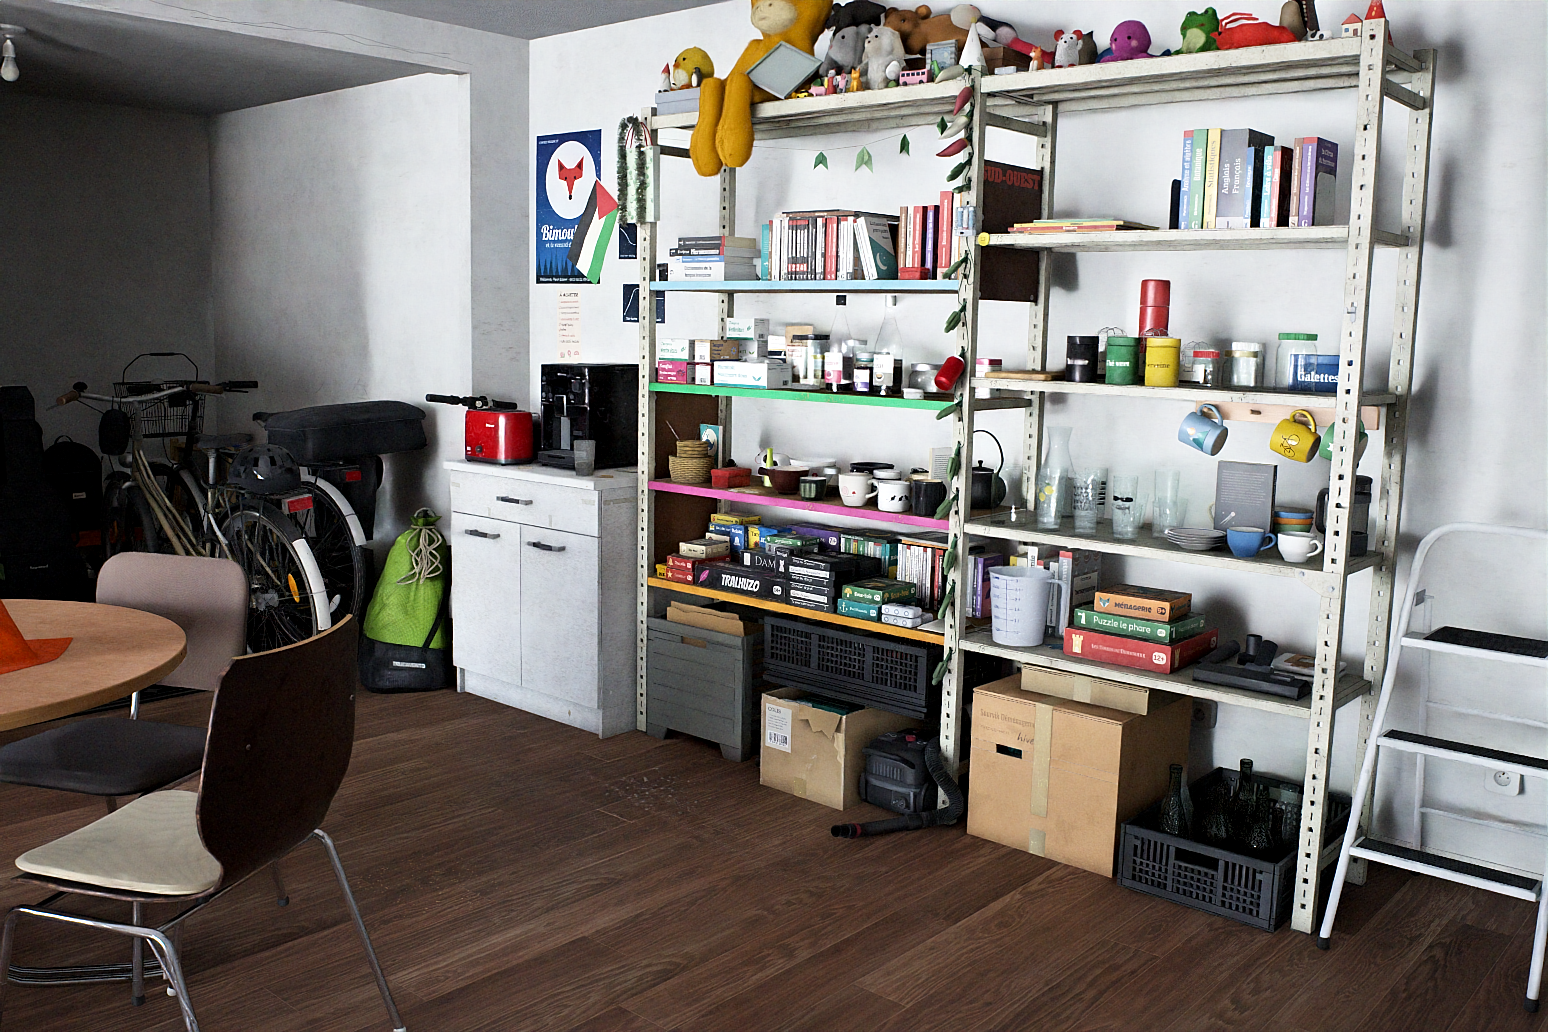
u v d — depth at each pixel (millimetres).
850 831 3559
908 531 4448
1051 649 3551
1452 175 3252
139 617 2803
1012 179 3632
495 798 3868
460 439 5546
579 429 4706
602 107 5216
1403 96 2959
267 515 4717
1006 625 3576
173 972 2079
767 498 4057
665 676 4406
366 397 5982
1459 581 3334
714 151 3940
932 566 4006
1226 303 3663
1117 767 3350
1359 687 3222
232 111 6541
